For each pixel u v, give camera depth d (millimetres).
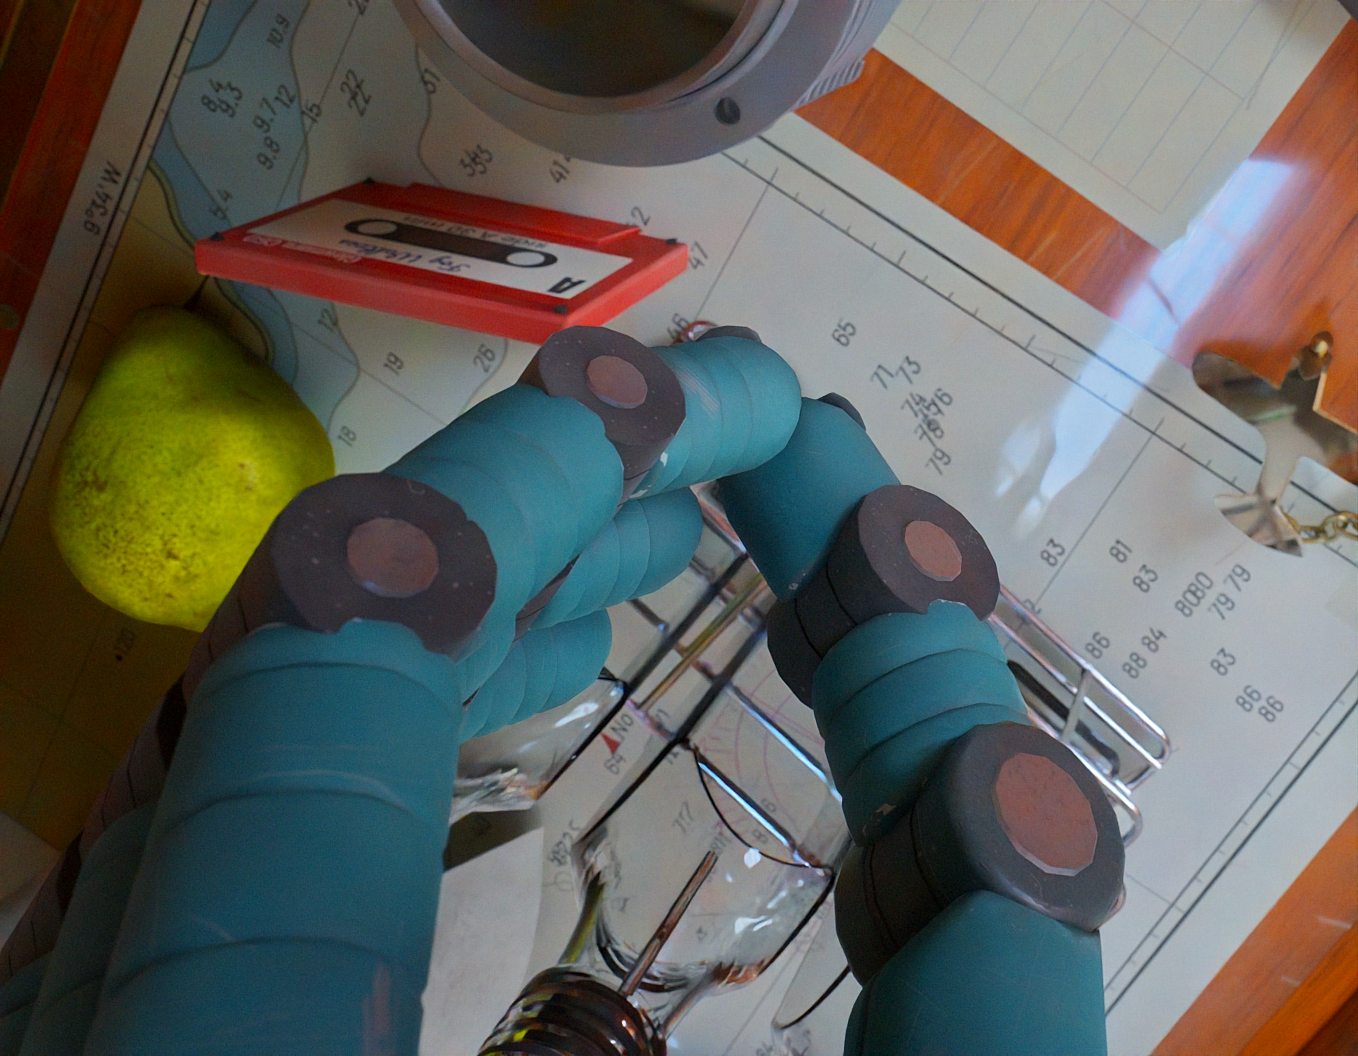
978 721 155
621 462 141
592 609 164
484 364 424
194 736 101
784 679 171
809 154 389
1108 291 383
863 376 402
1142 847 422
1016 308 388
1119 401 389
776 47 285
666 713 442
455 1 289
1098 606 405
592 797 455
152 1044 83
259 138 419
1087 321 385
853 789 155
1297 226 369
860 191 389
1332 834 409
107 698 483
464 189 411
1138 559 400
